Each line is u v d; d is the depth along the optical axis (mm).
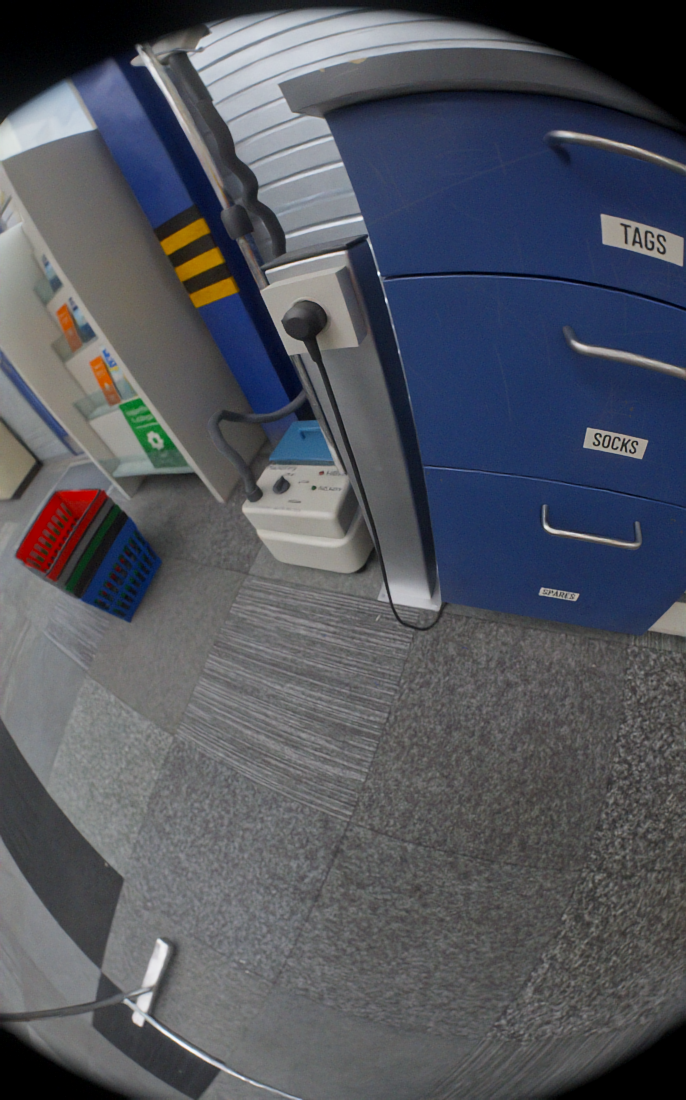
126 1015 296
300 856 601
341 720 744
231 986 412
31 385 891
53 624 1230
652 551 365
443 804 593
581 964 276
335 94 71
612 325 182
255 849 627
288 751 737
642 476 288
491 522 461
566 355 229
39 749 917
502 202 137
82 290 534
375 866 556
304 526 797
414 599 839
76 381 1070
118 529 969
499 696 673
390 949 437
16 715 1039
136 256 617
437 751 654
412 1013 316
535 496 389
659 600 435
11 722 1029
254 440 1308
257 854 619
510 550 496
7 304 637
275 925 513
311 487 787
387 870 546
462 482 420
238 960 462
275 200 564
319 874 570
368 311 306
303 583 958
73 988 328
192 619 1005
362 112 92
